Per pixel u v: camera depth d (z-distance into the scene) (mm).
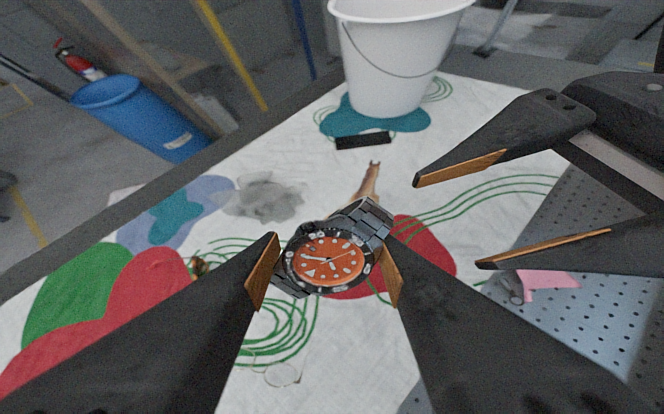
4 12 1360
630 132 89
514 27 2434
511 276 352
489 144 96
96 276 430
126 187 1756
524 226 391
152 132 1229
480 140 99
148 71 1523
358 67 455
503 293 340
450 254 379
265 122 634
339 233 85
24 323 395
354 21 357
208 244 441
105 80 1175
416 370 302
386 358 312
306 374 312
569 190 420
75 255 462
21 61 1634
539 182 434
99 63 1785
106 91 1210
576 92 99
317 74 2356
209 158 578
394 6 481
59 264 455
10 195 1855
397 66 424
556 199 413
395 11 490
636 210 386
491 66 660
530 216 400
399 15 496
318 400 296
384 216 98
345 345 326
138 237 468
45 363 357
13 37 1438
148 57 949
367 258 87
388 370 305
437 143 518
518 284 345
